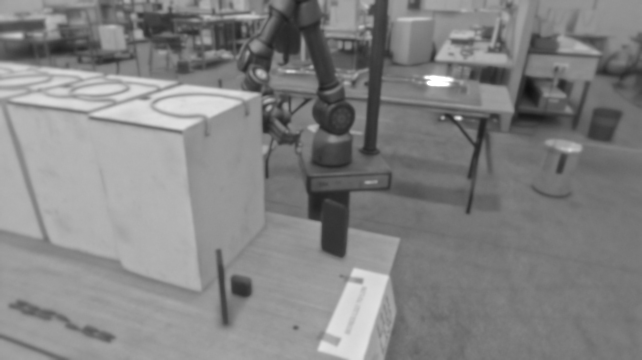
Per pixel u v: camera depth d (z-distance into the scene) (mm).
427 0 8946
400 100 2653
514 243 2543
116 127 889
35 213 1160
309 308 970
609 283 2212
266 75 1250
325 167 1512
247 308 965
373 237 1254
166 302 977
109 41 7966
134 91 1113
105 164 948
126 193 961
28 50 8345
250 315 945
